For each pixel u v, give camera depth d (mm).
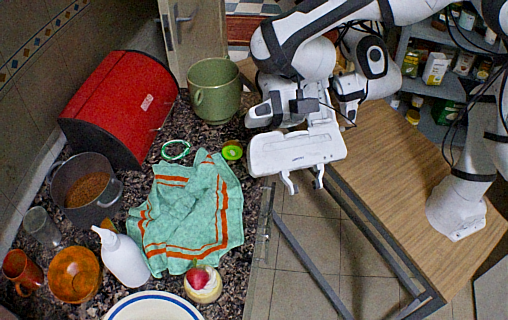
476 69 1720
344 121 1048
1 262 602
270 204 900
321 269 1542
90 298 584
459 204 680
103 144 791
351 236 1652
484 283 1228
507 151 474
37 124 731
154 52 1448
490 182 601
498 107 474
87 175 819
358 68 770
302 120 648
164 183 774
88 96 807
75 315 587
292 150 618
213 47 1807
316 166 630
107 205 672
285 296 1461
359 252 1587
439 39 1407
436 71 1622
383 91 768
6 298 593
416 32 1419
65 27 774
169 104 953
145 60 947
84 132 770
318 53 548
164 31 1132
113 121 787
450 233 735
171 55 1212
